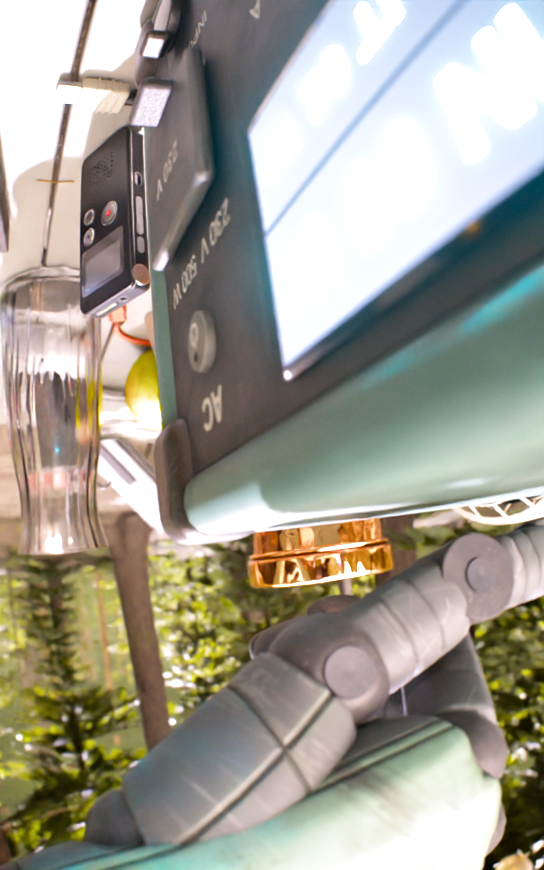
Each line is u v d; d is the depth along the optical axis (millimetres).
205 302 147
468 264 61
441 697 125
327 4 78
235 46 120
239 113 120
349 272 81
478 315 58
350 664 117
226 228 131
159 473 174
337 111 80
